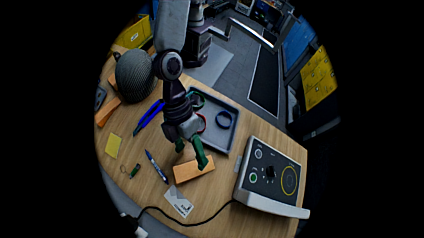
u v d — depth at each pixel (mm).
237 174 383
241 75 1915
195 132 241
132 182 285
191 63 611
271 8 2976
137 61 300
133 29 798
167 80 169
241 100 1700
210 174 363
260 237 308
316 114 1188
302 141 1633
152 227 213
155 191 299
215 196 340
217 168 376
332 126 1047
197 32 458
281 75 2308
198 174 334
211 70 669
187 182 336
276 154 402
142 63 317
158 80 445
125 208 198
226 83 1754
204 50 609
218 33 494
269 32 3293
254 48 2435
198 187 338
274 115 1764
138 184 290
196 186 338
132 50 298
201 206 318
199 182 345
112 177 263
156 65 157
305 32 1520
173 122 203
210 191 342
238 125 457
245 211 339
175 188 319
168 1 115
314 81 1212
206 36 532
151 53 1343
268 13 3194
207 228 294
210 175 362
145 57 329
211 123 427
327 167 1728
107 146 289
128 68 283
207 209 318
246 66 2055
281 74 2326
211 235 287
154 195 293
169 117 203
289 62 2051
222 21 2658
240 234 304
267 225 330
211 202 330
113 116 337
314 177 1536
